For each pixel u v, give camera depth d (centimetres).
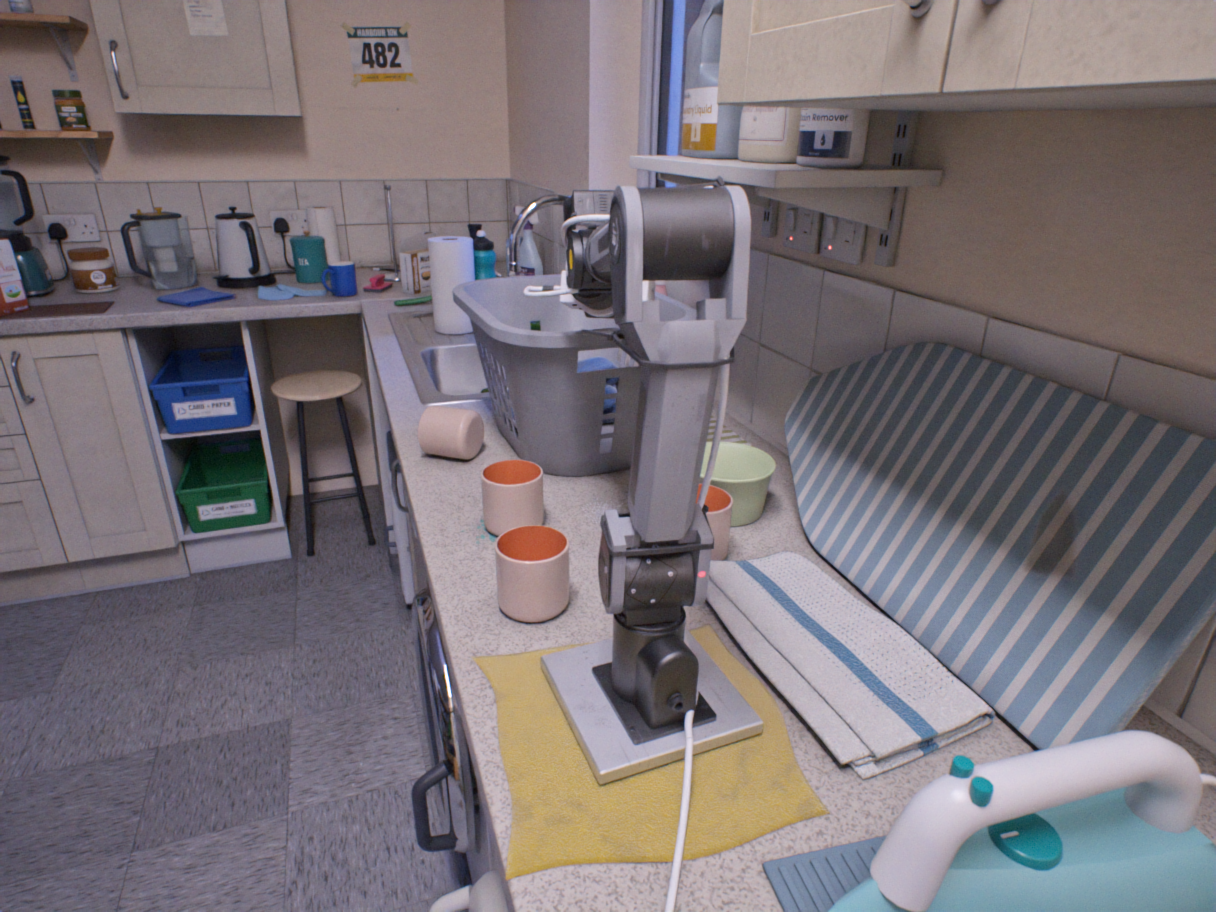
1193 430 62.8
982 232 81.7
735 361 135.4
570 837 55.5
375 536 274.5
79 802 165.7
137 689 198.9
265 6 213.4
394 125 263.9
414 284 232.9
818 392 101.2
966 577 73.6
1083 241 70.9
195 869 151.2
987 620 70.3
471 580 86.9
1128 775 43.8
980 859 45.1
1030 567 68.4
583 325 137.7
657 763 61.2
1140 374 66.5
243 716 190.4
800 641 73.9
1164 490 60.9
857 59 52.6
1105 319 69.8
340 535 274.8
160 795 167.7
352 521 284.6
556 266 236.7
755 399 130.3
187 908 143.7
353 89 255.4
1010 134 76.9
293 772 174.1
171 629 222.6
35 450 212.7
